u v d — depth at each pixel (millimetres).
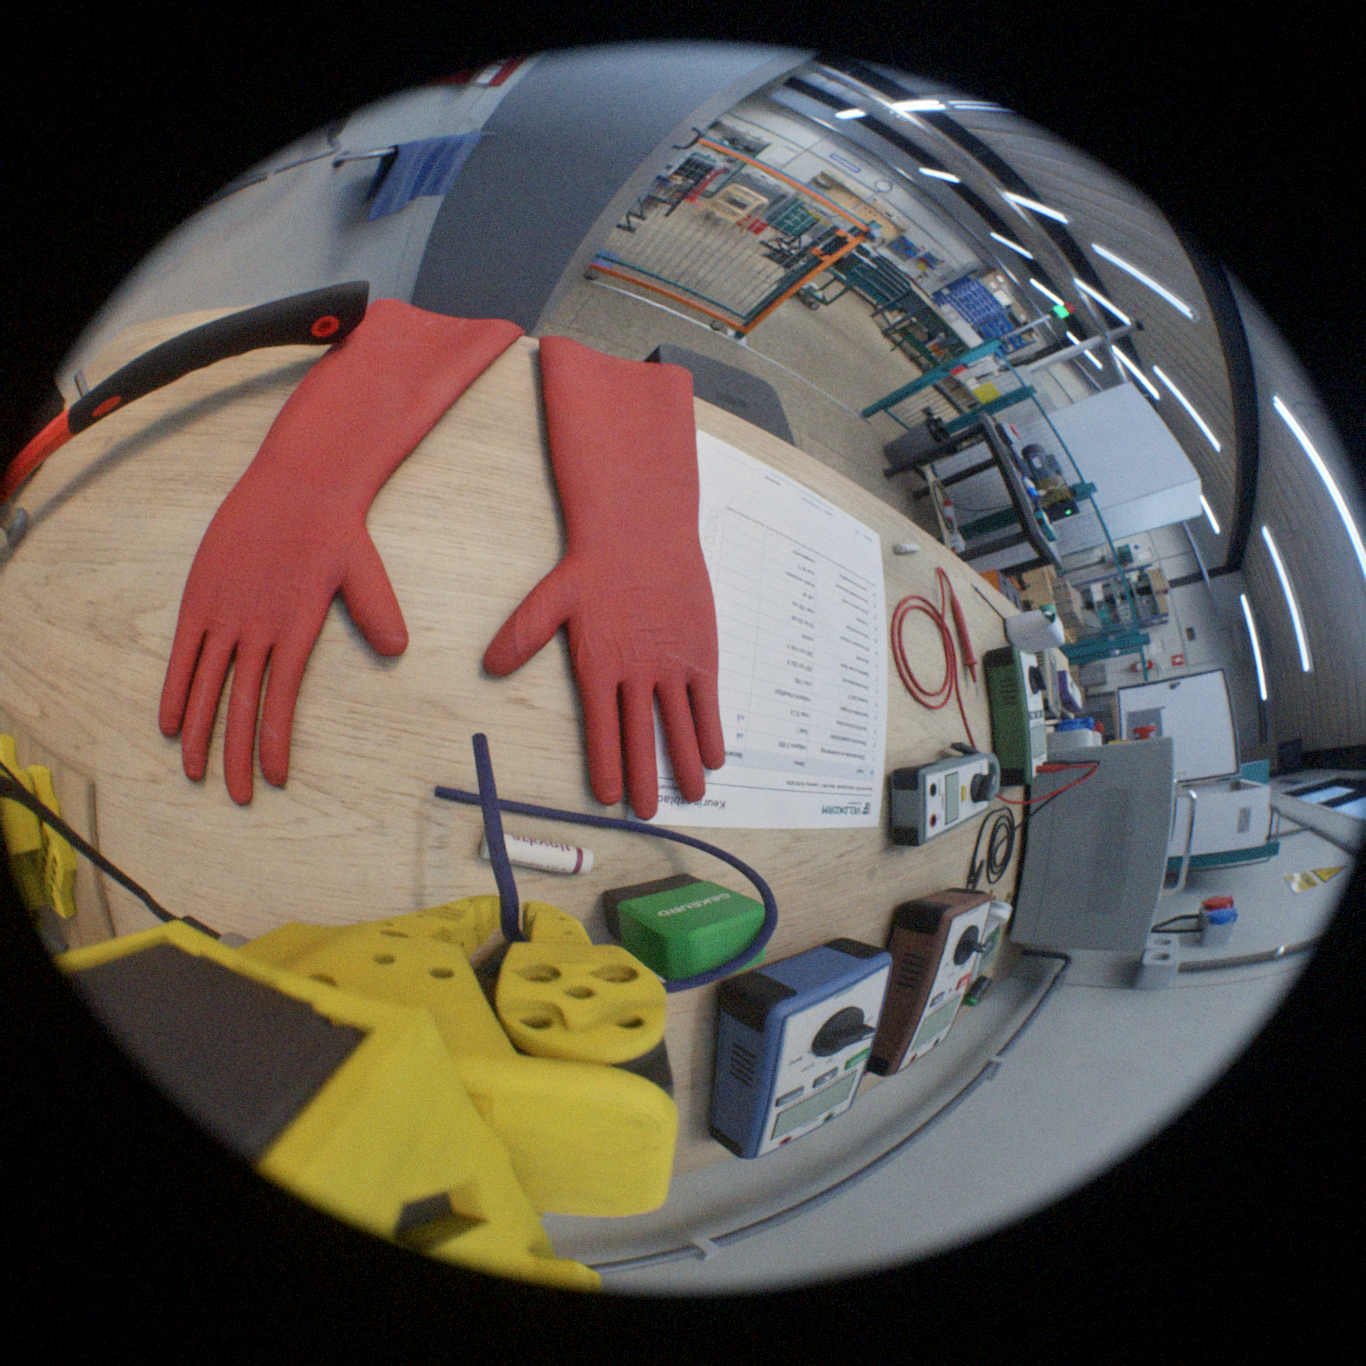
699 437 286
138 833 72
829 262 1197
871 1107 223
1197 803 509
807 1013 171
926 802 287
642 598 218
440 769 167
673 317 1644
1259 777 614
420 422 172
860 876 286
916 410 3157
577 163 361
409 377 170
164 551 100
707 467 283
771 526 302
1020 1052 238
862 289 3978
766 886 172
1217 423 1379
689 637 227
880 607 356
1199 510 1081
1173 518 1267
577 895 185
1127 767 369
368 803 147
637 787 200
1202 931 239
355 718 152
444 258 626
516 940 98
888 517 408
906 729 345
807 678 289
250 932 96
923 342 3774
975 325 5059
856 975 197
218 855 100
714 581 264
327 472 143
